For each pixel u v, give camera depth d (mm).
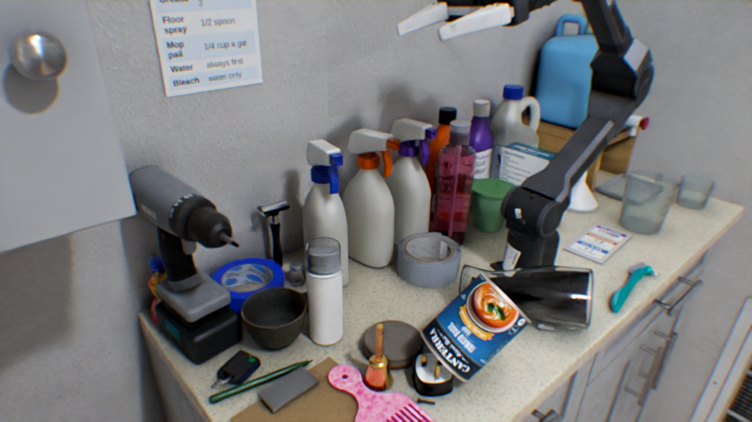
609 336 761
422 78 996
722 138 1173
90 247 687
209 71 704
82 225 424
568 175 815
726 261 1247
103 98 399
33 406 715
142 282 758
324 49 820
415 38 944
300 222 924
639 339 1045
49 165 391
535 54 1228
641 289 843
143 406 843
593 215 1087
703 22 1133
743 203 1180
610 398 1108
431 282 833
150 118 677
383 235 854
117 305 745
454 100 1087
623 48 772
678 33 1177
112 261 715
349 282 849
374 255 872
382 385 633
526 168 1032
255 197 837
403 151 875
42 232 405
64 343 712
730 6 1086
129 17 615
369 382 637
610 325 758
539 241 819
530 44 1198
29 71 335
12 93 358
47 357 703
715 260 1266
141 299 767
